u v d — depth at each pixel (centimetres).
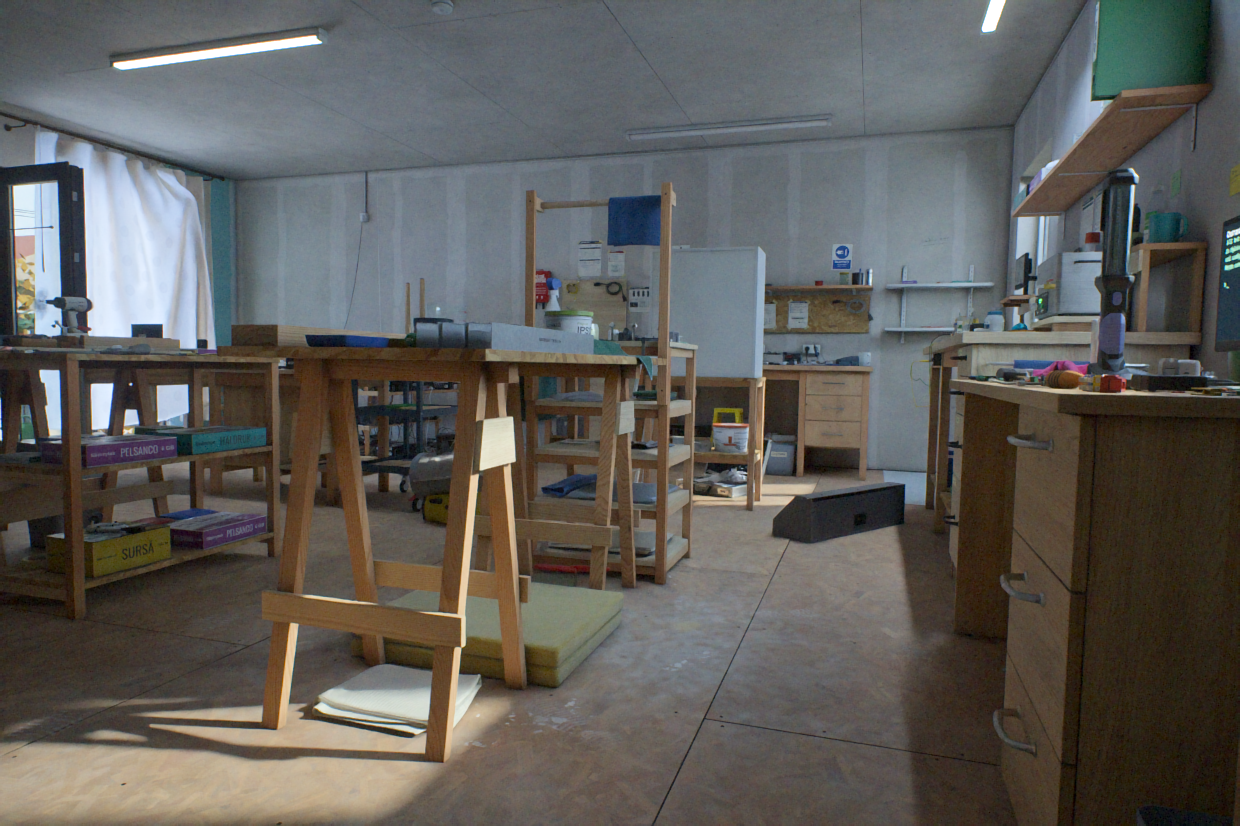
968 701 181.4
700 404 638.0
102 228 624.6
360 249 730.2
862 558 317.2
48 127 575.0
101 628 219.9
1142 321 229.2
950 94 496.2
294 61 460.6
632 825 130.2
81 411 468.0
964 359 259.3
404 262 716.4
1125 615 95.4
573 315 198.7
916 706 178.2
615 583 274.4
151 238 650.8
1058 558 103.8
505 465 169.8
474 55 446.9
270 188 757.9
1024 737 120.6
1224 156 214.6
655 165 638.1
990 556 223.3
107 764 146.7
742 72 465.4
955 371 576.9
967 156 566.1
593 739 159.8
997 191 561.3
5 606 237.6
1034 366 233.2
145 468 537.3
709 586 272.8
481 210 689.2
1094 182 333.8
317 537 337.5
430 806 134.7
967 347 257.7
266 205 760.5
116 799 135.1
